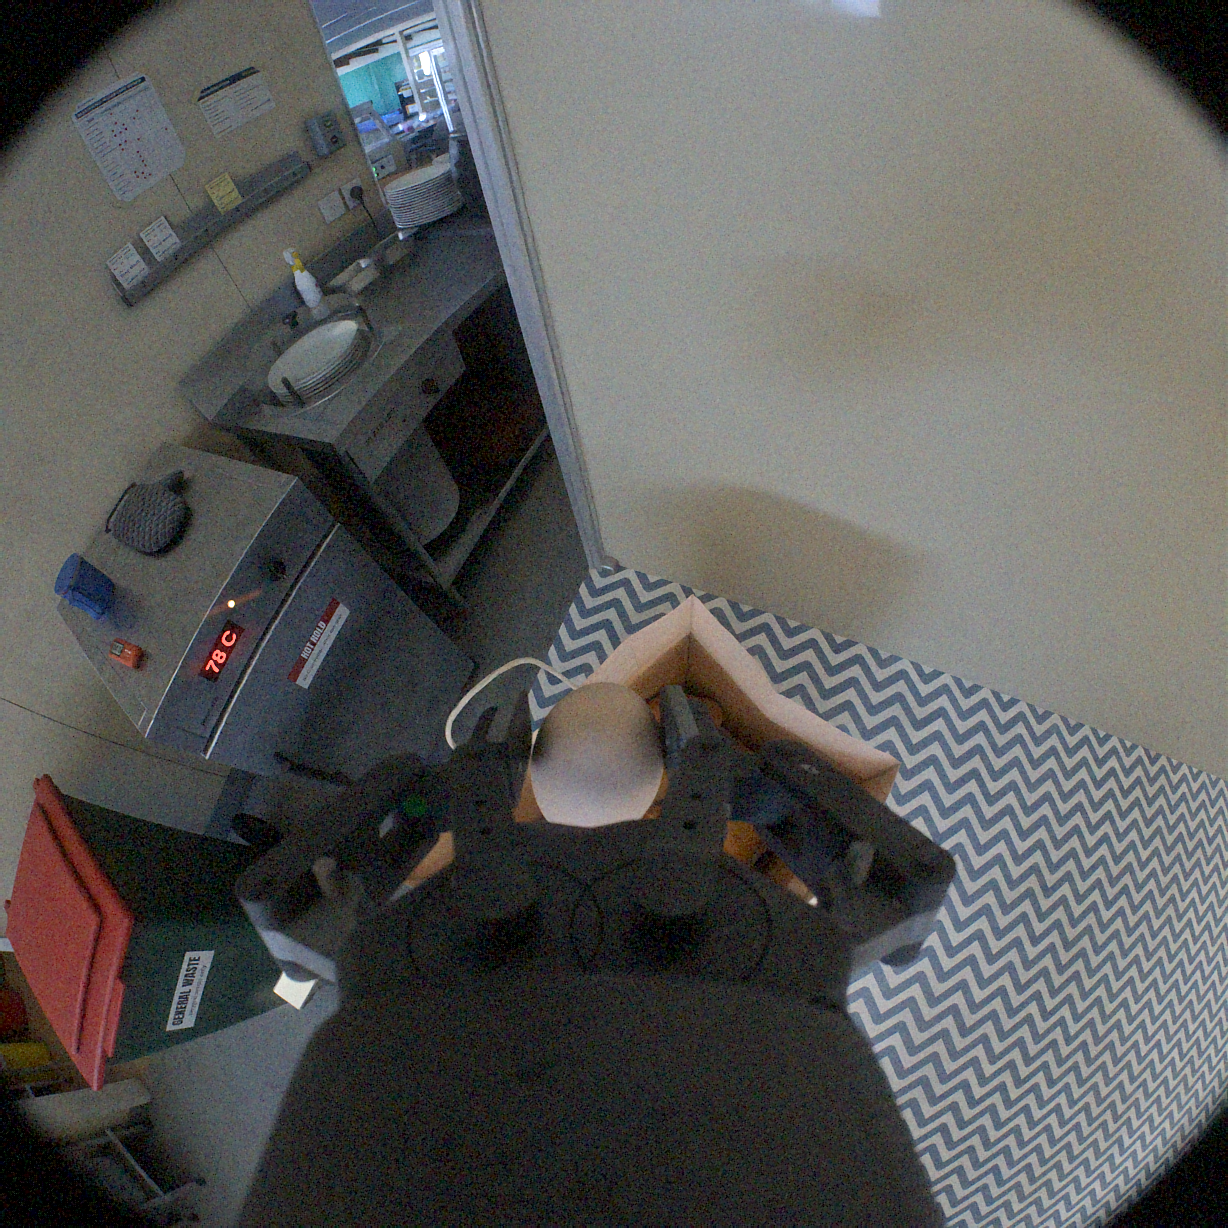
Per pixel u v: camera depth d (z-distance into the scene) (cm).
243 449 113.8
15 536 56.7
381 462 99.7
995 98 10.9
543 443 199.3
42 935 42.9
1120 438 22.6
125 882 57.6
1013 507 33.5
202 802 127.7
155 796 108.5
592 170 24.0
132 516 68.0
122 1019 44.5
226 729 64.9
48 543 65.7
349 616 87.6
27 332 43.7
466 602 170.5
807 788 10.1
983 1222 23.7
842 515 44.8
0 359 40.1
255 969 84.9
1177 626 31.2
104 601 61.9
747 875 7.9
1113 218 12.3
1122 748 51.4
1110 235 13.2
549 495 186.8
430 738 129.8
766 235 24.5
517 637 162.9
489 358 171.2
